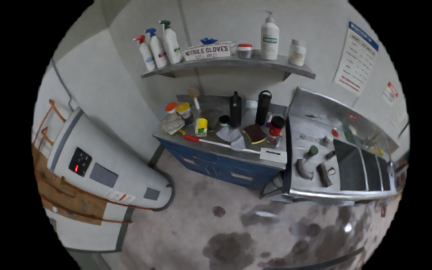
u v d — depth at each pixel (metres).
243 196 1.216
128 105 0.971
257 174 0.720
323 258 0.403
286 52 0.389
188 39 0.476
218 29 0.395
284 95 0.615
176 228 1.036
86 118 0.347
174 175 1.480
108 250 0.441
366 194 0.213
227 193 1.264
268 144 0.604
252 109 0.794
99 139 0.446
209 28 0.397
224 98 0.810
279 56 0.382
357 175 0.375
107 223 0.648
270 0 0.171
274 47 0.277
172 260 0.748
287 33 0.297
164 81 0.835
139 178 0.789
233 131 0.663
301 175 0.448
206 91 0.820
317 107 0.545
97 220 0.506
